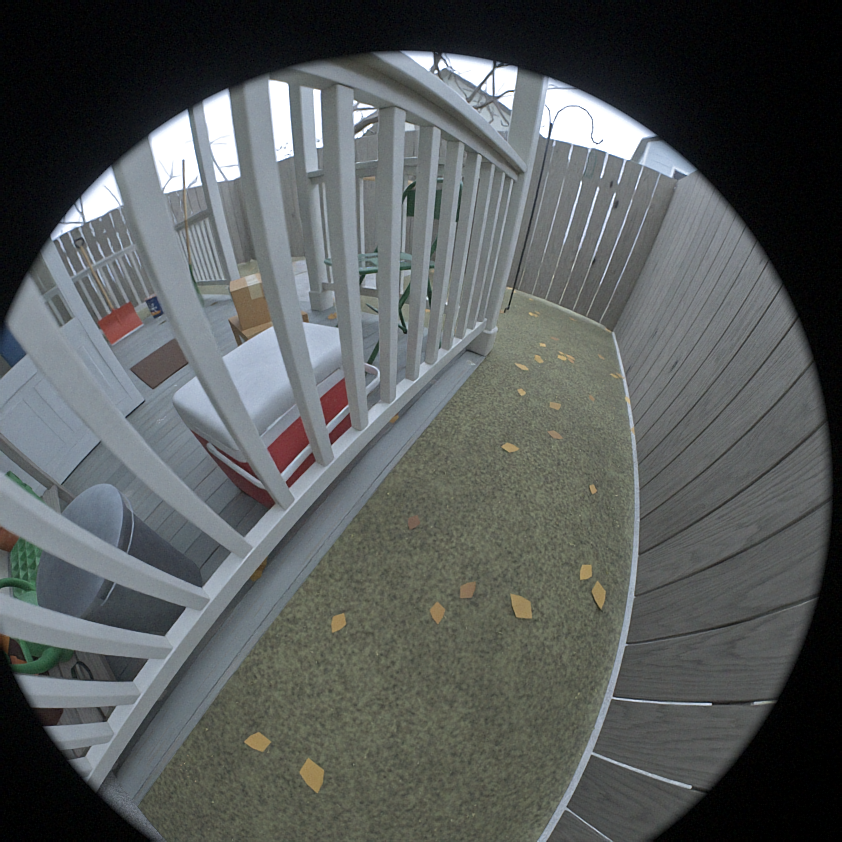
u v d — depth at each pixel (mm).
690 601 352
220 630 517
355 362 464
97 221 1055
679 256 697
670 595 422
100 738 171
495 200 554
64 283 386
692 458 513
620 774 243
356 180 806
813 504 126
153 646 280
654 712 281
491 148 352
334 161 186
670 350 763
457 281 654
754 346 287
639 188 816
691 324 606
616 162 762
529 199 1370
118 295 1881
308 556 646
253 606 562
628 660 442
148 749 303
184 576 498
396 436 887
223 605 418
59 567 234
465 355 1231
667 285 840
